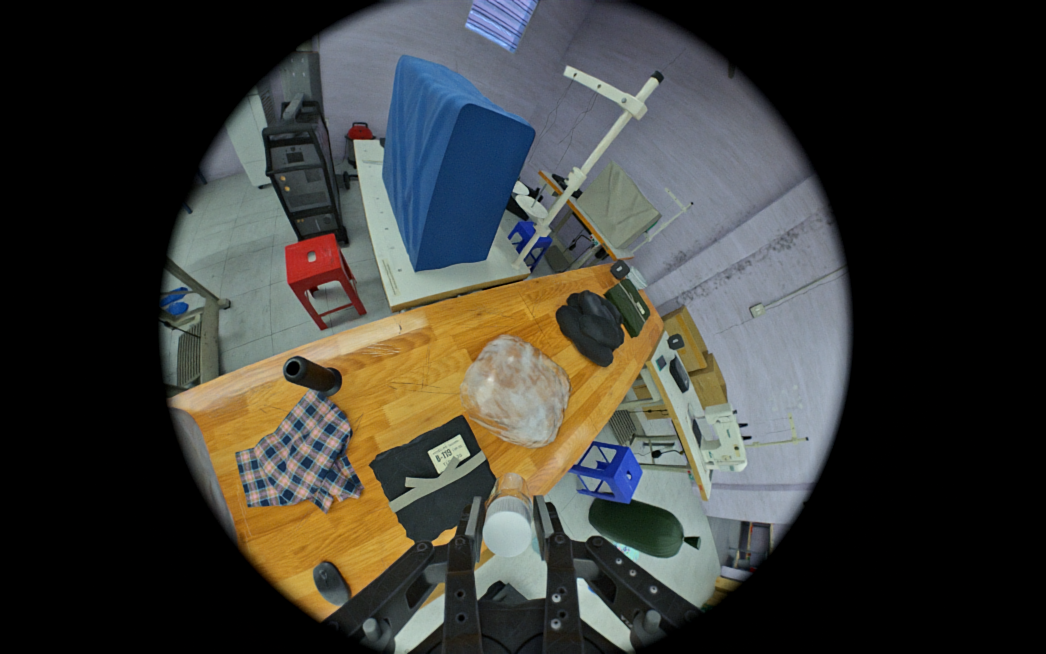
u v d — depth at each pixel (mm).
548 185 1582
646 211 1127
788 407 881
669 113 1017
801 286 711
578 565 55
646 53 808
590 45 1070
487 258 690
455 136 247
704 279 1342
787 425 879
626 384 748
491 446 426
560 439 511
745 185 842
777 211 688
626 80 1094
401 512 261
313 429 264
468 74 1323
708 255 1251
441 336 492
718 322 1382
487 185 378
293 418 262
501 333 579
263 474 187
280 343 767
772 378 1011
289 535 163
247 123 493
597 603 294
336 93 916
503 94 1684
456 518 290
